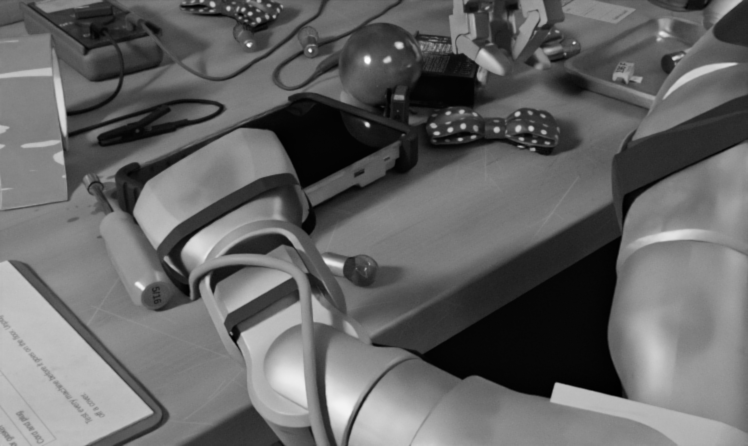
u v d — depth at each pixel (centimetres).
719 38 55.0
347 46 94.3
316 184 80.2
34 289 73.5
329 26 120.1
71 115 99.3
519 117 93.8
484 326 143.0
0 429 61.1
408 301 73.2
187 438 61.3
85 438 60.5
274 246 51.8
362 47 92.9
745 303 41.2
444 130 92.0
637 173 47.4
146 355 67.9
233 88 104.9
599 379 130.0
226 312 46.7
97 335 69.7
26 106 85.3
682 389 39.4
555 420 38.9
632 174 47.6
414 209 84.2
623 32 112.6
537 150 93.3
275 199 52.2
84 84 105.6
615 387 128.4
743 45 53.4
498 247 79.3
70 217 83.0
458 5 95.9
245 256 47.6
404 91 92.0
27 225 81.9
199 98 102.7
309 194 80.1
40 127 85.8
